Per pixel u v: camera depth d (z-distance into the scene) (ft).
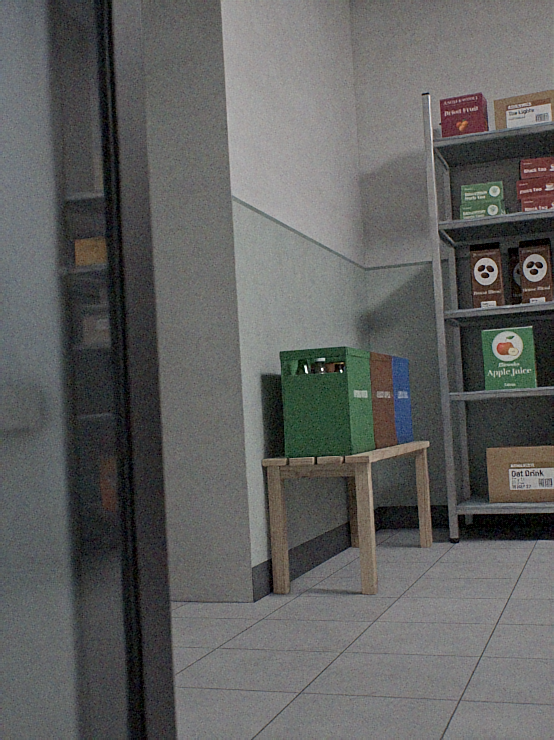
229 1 9.210
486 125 12.381
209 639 7.351
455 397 11.868
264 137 9.926
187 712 5.535
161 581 2.366
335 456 8.903
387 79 13.822
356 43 13.997
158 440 2.404
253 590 8.716
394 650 6.700
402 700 5.537
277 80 10.485
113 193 2.297
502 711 5.238
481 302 12.091
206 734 5.128
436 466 13.413
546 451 11.772
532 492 11.822
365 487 8.823
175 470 9.017
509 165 13.195
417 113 13.657
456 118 12.313
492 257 12.079
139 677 2.251
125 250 2.307
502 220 11.737
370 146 13.879
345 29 13.711
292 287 10.473
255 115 9.704
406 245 13.654
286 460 9.093
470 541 11.892
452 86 13.497
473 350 13.285
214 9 9.021
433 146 12.056
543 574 9.335
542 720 5.054
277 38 10.592
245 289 9.071
